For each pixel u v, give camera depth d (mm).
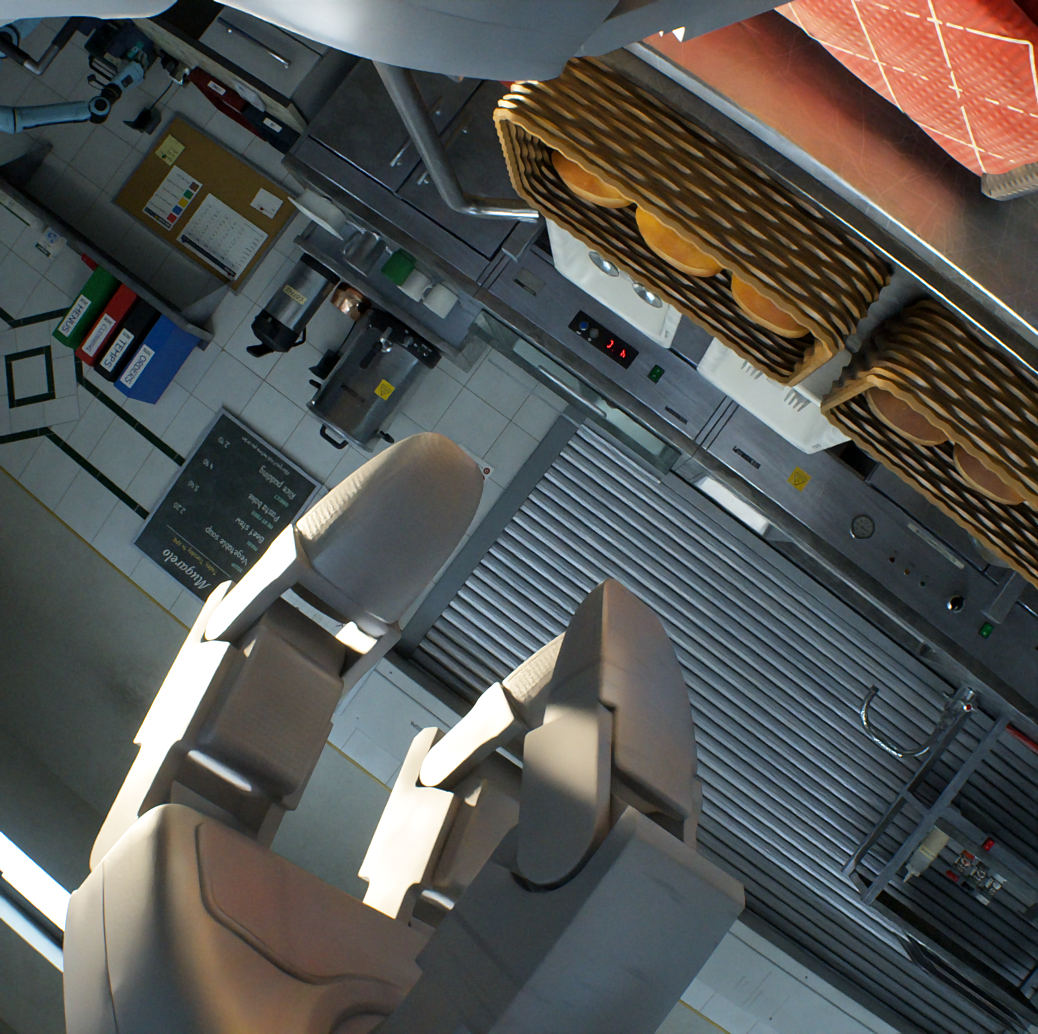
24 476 3818
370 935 172
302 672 187
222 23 2989
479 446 3668
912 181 553
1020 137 449
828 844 3512
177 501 3744
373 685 3460
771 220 709
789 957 3334
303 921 160
